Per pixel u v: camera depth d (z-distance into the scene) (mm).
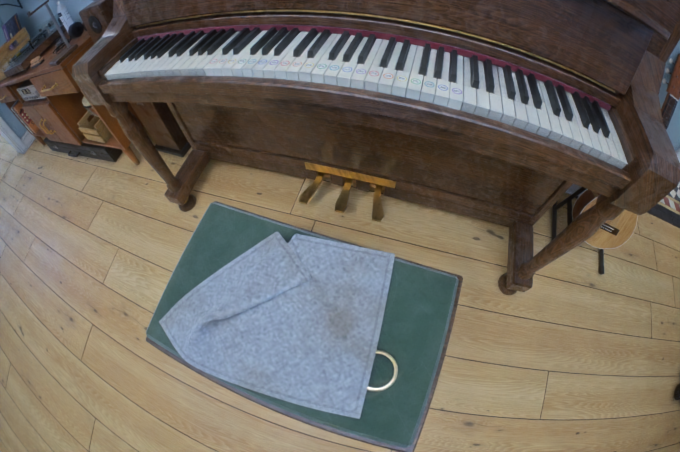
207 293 525
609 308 954
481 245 1114
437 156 889
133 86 548
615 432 693
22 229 1188
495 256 1091
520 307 993
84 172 1362
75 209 1238
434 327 497
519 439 761
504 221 1054
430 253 1105
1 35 866
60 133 1196
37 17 862
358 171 1068
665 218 1154
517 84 470
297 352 478
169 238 1149
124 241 1144
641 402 726
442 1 420
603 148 401
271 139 1040
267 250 561
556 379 850
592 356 870
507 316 980
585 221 581
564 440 728
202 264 556
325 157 1054
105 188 1292
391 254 559
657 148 331
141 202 1239
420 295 525
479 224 1157
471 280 1051
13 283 1015
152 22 561
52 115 1029
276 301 520
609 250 1080
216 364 464
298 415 436
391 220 1171
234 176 1287
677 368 751
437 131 494
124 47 590
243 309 499
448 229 1149
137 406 819
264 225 595
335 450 789
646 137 345
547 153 430
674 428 600
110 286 1042
